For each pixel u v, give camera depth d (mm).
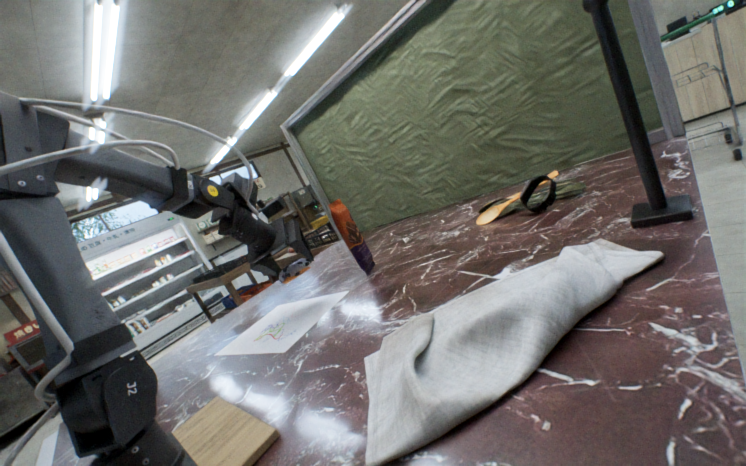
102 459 337
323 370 456
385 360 402
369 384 374
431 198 1168
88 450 341
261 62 3697
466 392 281
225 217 624
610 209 508
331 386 409
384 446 270
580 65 749
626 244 398
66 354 316
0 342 4435
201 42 2843
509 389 270
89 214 5328
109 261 5280
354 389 380
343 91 1191
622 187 567
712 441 180
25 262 327
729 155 2276
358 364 428
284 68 4099
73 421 331
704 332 242
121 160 441
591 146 809
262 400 457
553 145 857
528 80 826
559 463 205
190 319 5331
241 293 4362
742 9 2862
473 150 992
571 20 724
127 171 443
